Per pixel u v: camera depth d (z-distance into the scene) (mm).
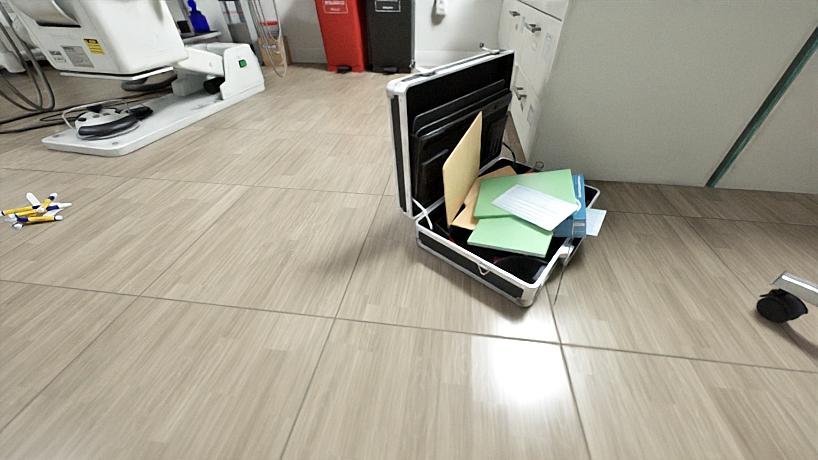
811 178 938
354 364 543
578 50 803
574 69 832
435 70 619
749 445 449
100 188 997
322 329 597
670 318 615
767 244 785
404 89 556
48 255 757
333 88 1888
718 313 624
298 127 1399
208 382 519
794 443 450
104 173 1074
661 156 953
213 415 480
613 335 586
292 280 694
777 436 457
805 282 564
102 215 884
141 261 741
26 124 1433
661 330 594
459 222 767
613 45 787
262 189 991
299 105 1639
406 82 567
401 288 675
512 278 606
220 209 906
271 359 550
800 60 752
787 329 596
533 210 682
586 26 769
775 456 438
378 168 1099
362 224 850
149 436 458
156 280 694
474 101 771
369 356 555
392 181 1029
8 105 1646
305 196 959
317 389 510
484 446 448
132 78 1134
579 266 726
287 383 518
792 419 475
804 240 796
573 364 543
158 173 1073
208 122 1449
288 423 471
